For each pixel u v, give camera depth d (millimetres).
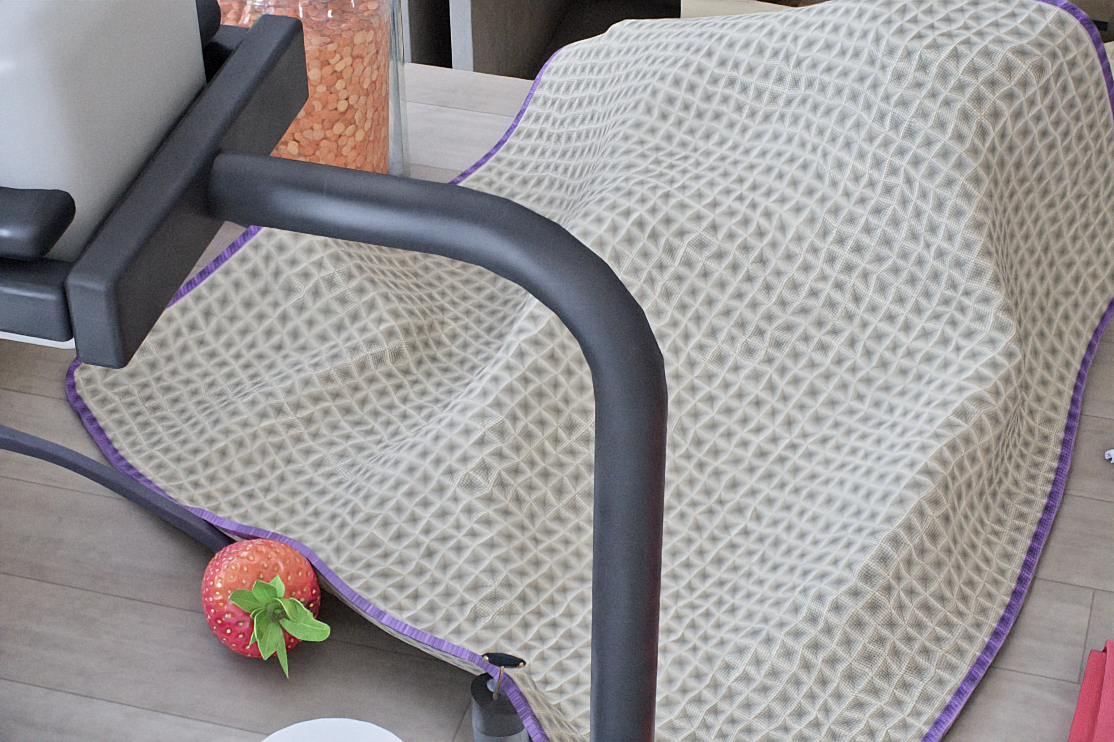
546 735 688
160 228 439
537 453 781
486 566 756
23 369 852
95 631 751
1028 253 817
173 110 469
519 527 765
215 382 839
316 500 792
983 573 754
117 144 447
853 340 798
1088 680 717
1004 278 789
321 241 851
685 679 728
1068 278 834
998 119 785
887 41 796
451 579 755
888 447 768
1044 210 815
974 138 781
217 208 458
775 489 780
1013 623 750
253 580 724
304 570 732
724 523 777
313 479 801
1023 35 788
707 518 780
